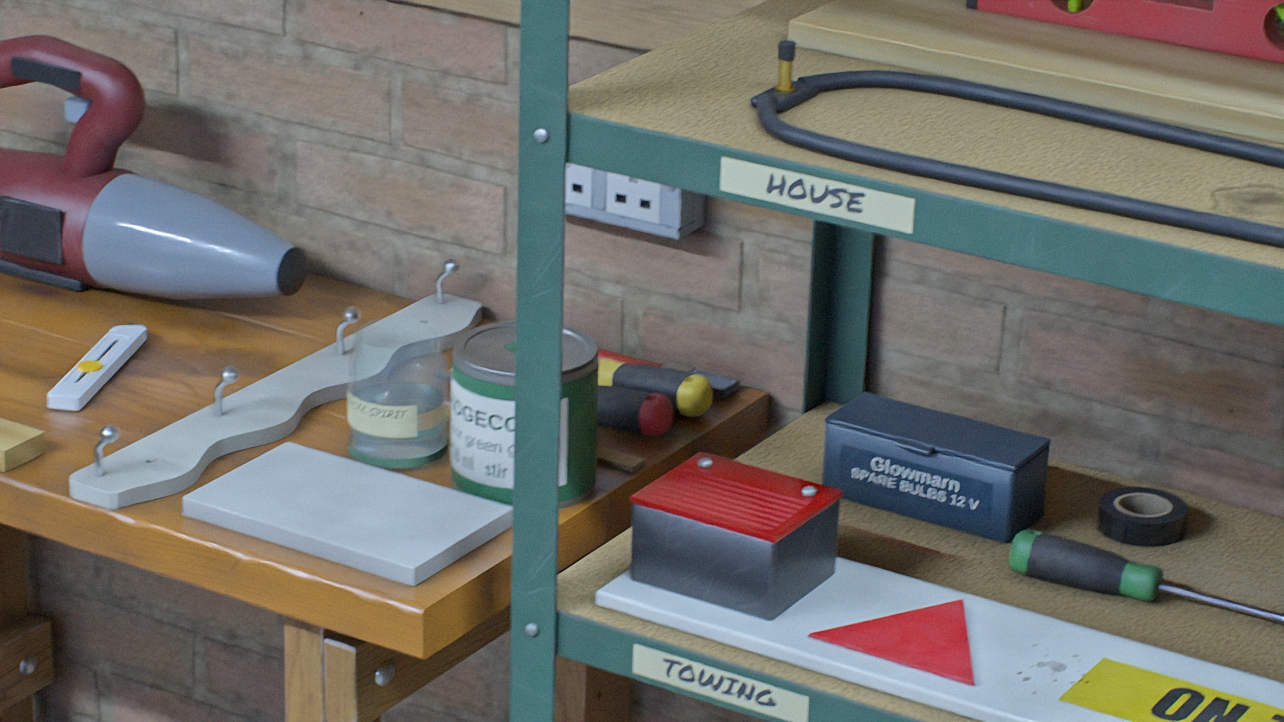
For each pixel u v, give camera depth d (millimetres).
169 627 2962
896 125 1980
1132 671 2042
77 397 2423
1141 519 2241
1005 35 2108
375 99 2626
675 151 1949
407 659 2283
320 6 2624
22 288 2663
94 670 3038
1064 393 2374
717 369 2535
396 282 2681
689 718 2672
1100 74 2033
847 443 2282
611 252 2550
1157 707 1999
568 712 2601
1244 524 2282
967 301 2391
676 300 2535
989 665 2045
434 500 2266
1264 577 2203
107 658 3021
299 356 2544
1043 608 2149
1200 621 2138
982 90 2022
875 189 1882
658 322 2550
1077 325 2349
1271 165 1927
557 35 1962
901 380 2447
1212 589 2183
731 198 1938
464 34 2556
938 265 2395
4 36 2822
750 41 2138
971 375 2413
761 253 2475
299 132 2682
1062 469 2362
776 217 2456
